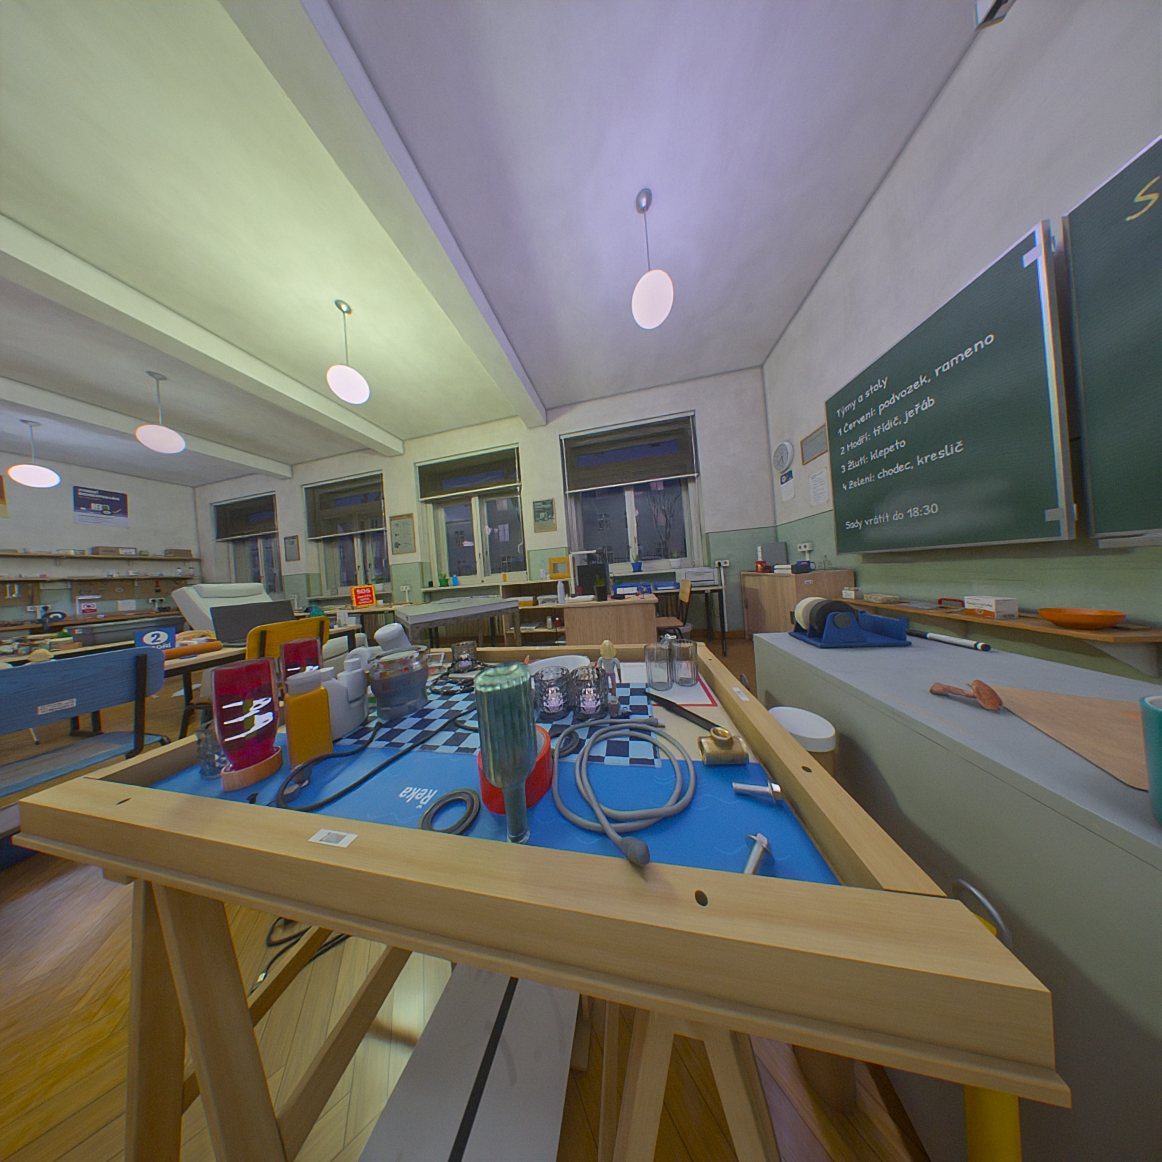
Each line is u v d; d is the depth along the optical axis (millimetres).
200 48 989
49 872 887
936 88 1207
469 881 205
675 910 178
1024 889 236
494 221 1560
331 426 3061
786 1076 442
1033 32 946
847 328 1822
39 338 1984
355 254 1658
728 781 327
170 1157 369
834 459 1819
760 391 2927
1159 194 712
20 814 329
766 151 1366
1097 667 927
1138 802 200
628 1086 226
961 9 1028
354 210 1462
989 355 1034
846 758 440
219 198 1371
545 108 1188
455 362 2559
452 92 1129
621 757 386
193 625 1987
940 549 1382
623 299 2084
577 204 1516
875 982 147
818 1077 422
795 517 2571
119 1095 468
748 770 341
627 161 1366
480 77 1100
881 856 199
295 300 1889
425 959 619
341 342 2245
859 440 1621
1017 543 1101
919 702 357
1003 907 252
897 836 358
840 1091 408
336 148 1130
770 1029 153
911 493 1356
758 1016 156
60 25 927
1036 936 231
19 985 617
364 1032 437
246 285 1770
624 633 1749
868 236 1617
